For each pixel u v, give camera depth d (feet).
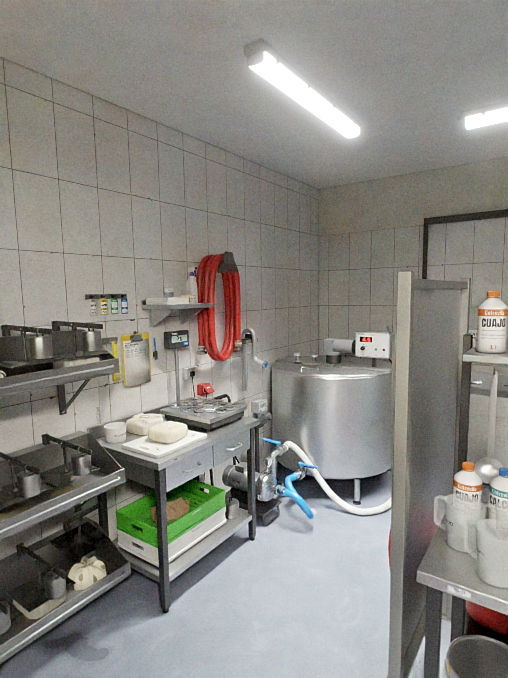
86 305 8.214
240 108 8.770
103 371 7.077
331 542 9.767
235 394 12.273
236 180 11.769
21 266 7.179
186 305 9.280
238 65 7.114
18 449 7.306
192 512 8.504
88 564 7.672
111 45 6.482
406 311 4.040
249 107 8.731
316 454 11.516
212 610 7.734
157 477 7.370
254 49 6.446
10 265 7.033
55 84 7.481
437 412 5.817
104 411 8.680
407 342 4.066
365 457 11.430
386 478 13.047
